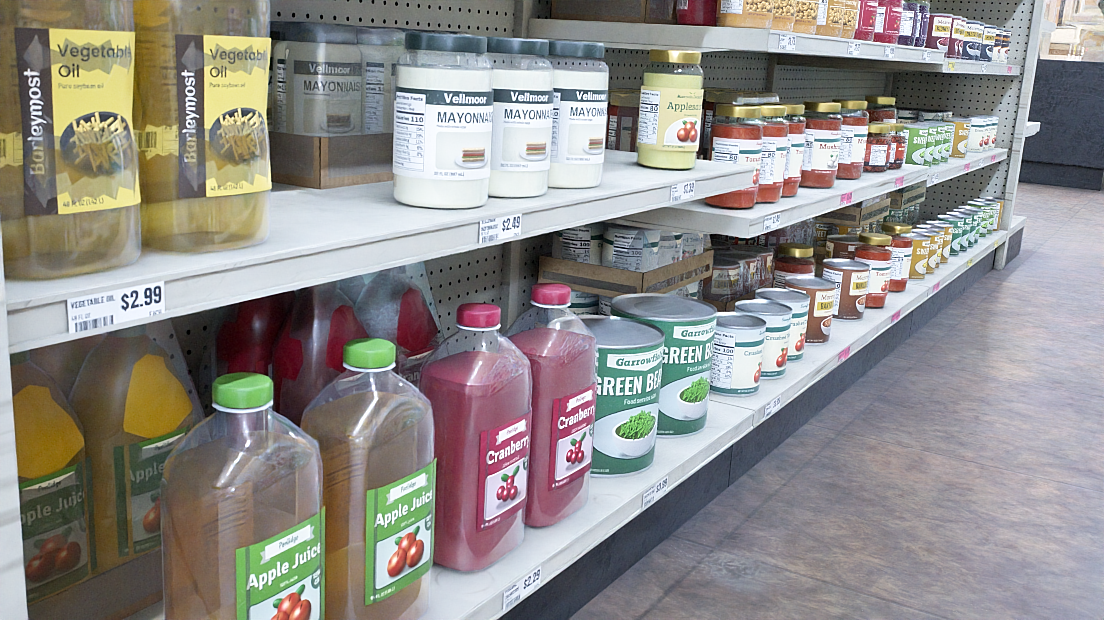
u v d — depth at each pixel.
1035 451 1.991
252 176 0.797
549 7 1.868
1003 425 2.126
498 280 1.880
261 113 0.800
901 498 1.741
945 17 2.720
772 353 1.849
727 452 1.712
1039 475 1.873
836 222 2.882
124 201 0.708
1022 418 2.176
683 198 1.414
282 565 0.850
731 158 1.698
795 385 1.865
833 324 2.272
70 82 0.660
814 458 1.894
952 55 2.822
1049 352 2.701
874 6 2.137
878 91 3.775
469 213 1.028
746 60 2.680
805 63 2.781
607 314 1.876
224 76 0.760
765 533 1.585
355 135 1.157
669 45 1.664
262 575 0.833
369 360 0.943
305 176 1.133
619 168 1.481
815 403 2.107
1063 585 1.475
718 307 2.195
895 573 1.483
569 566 1.295
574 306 1.909
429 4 1.589
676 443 1.532
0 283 0.574
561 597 1.291
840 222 2.876
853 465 1.871
